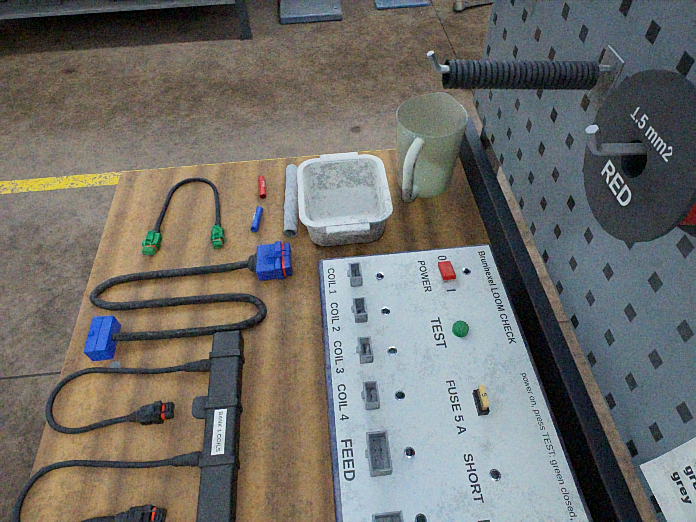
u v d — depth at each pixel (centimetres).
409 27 281.3
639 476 35.7
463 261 52.2
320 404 50.5
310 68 255.8
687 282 29.1
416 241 64.1
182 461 45.8
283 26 285.5
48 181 204.5
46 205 195.5
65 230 186.7
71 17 299.1
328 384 44.0
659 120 21.0
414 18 288.0
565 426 46.7
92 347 52.7
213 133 222.7
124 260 63.2
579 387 45.8
